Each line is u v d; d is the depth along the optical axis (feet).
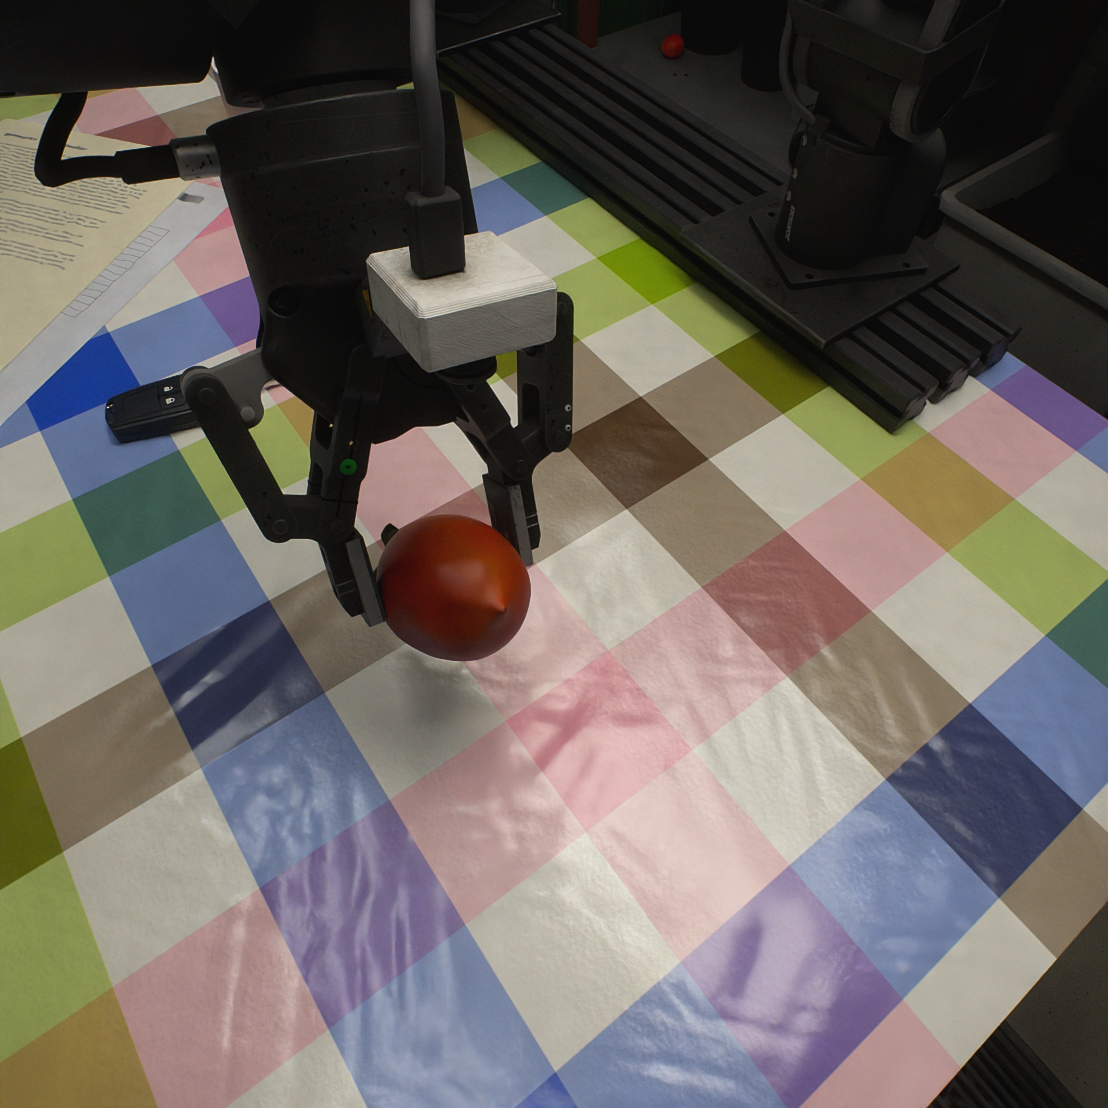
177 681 1.244
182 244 1.868
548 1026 0.990
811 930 1.057
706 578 1.368
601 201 1.968
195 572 1.358
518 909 1.066
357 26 0.654
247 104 0.750
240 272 1.815
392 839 1.115
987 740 1.210
